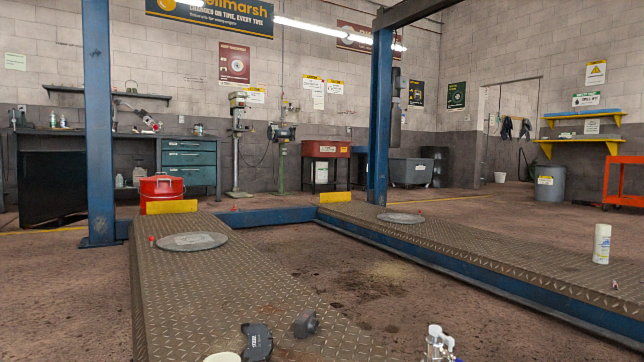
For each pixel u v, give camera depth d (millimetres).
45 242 2533
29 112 4153
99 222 2483
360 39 5216
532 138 9799
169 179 2889
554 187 5259
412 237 2315
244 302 1242
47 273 1925
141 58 4706
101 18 2394
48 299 1603
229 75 5326
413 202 4981
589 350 1281
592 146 5173
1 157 3522
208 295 1295
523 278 1653
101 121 2441
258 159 5677
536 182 5469
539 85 9729
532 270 1657
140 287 1369
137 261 1680
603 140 4711
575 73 5348
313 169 5587
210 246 1884
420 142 7542
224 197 5062
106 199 2494
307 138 6110
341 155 5803
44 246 2433
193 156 4463
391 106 3863
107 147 2472
